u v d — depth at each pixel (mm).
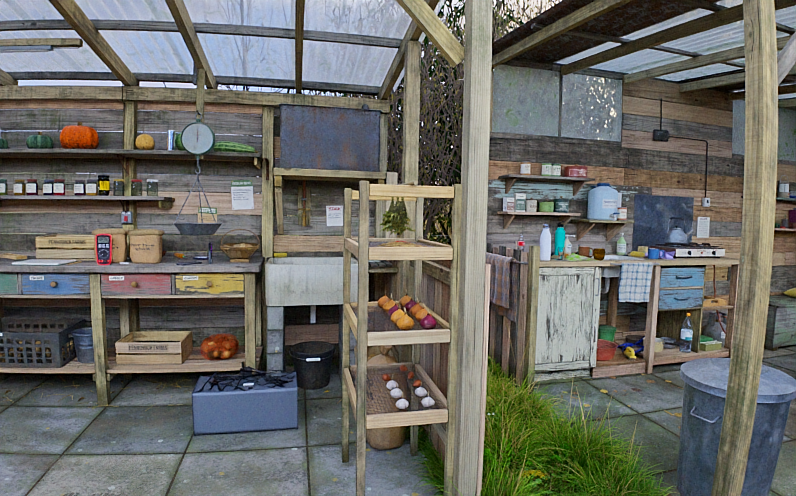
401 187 1573
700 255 3603
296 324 3427
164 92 2992
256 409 2392
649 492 1780
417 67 2468
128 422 2429
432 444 2171
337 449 2275
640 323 4049
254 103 3132
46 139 2738
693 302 3492
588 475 1992
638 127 3899
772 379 1666
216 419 2342
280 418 2427
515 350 3138
